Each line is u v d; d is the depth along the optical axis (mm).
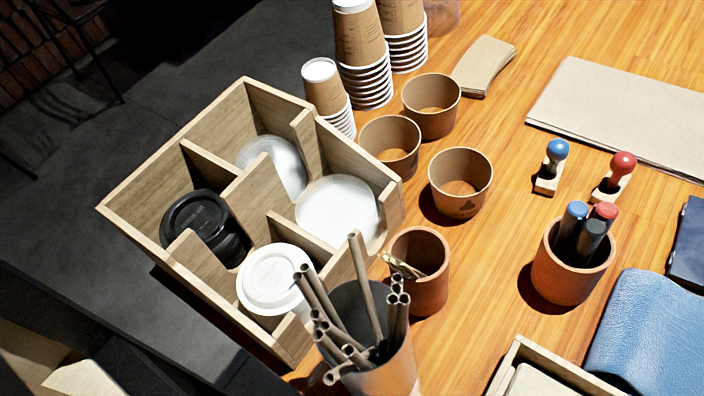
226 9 2678
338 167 576
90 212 1936
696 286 475
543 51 733
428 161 634
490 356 472
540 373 431
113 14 2700
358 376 344
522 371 434
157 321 1593
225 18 2685
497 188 592
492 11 814
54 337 449
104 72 2195
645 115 615
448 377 465
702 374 415
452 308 507
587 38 737
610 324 445
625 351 417
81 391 479
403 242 477
